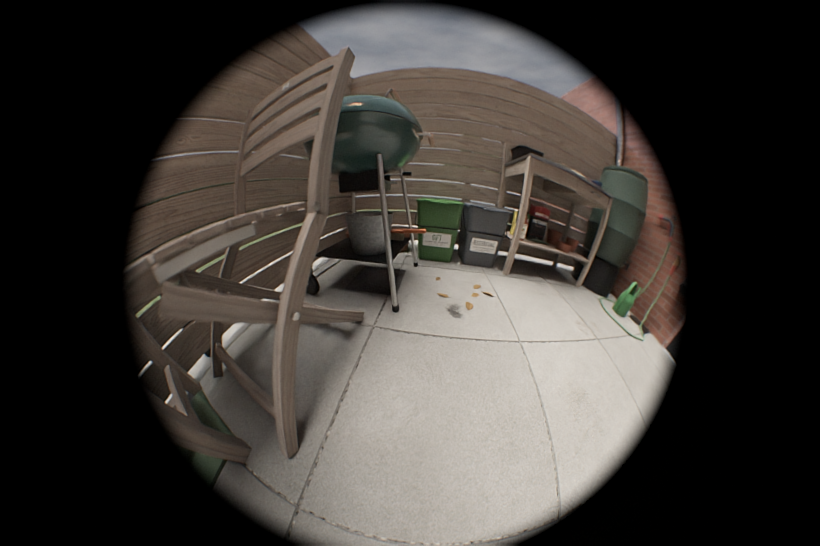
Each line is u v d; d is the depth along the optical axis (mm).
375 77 630
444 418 294
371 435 255
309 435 225
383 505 113
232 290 322
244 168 253
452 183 1125
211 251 104
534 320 583
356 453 212
